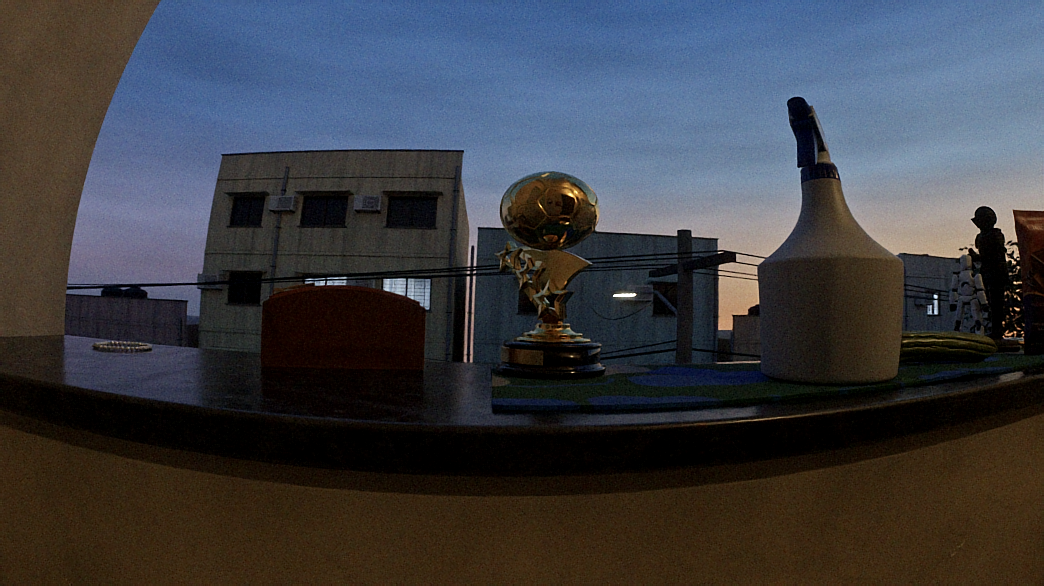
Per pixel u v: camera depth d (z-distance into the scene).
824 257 0.257
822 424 0.195
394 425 0.182
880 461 0.216
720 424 0.191
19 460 0.175
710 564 0.203
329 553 0.189
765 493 0.209
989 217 0.401
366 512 0.194
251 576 0.183
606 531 0.201
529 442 0.184
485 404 0.231
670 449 0.188
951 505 0.218
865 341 0.242
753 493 0.209
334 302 0.342
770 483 0.210
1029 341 0.306
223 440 0.173
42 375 0.179
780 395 0.230
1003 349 0.359
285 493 0.191
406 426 0.182
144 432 0.170
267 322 0.325
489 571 0.195
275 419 0.177
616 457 0.186
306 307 0.335
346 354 0.343
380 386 0.272
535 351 0.313
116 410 0.169
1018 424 0.229
